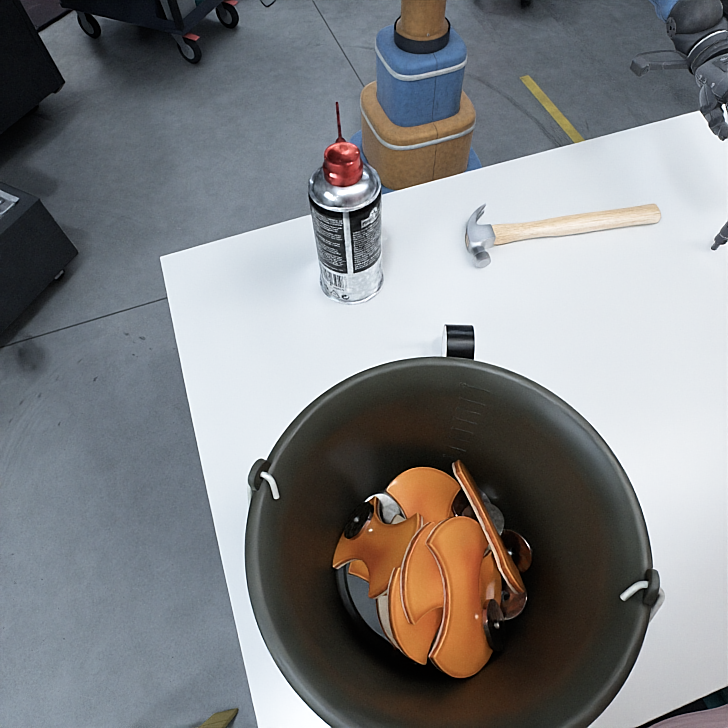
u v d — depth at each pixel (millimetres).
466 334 685
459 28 2544
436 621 493
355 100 2300
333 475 530
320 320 786
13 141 2273
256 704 552
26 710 1236
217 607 1333
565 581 471
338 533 617
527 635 491
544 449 477
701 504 632
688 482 646
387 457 587
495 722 358
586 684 356
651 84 2279
